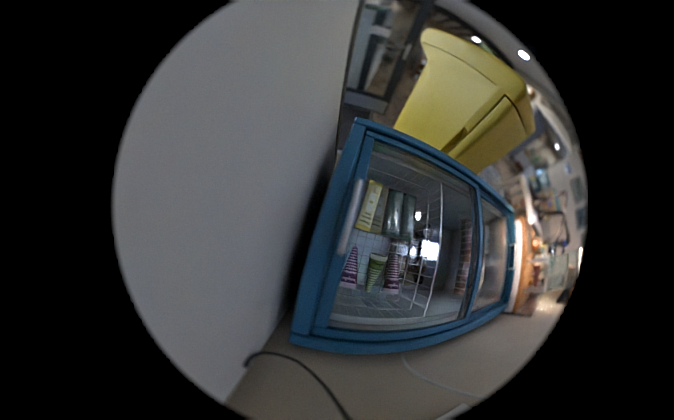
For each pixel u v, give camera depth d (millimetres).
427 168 392
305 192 247
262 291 132
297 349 173
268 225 131
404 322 255
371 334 191
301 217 268
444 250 832
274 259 165
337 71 147
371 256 417
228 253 69
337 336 183
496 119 238
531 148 2090
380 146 369
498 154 544
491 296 346
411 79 2619
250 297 100
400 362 160
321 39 61
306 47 57
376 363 164
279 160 117
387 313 326
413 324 249
